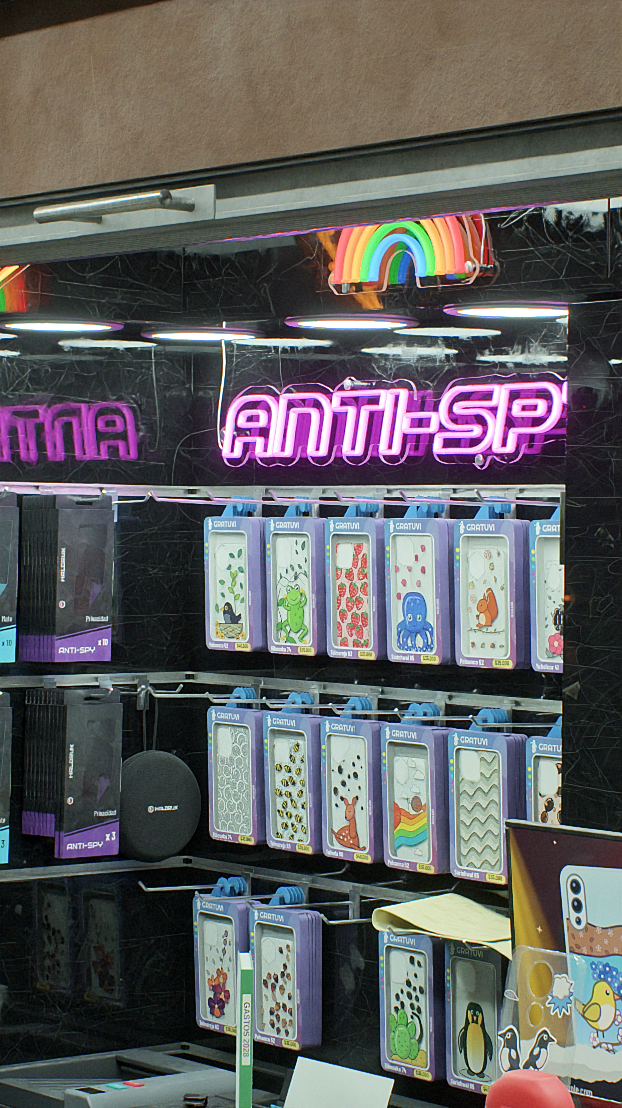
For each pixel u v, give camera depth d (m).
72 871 4.304
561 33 1.665
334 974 4.148
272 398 4.229
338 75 1.823
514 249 3.554
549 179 1.678
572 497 3.471
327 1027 4.159
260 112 1.885
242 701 4.098
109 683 4.327
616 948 3.289
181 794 4.345
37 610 4.179
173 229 1.988
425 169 1.785
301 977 4.127
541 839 3.372
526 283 3.537
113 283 4.013
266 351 4.278
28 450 4.230
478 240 3.605
